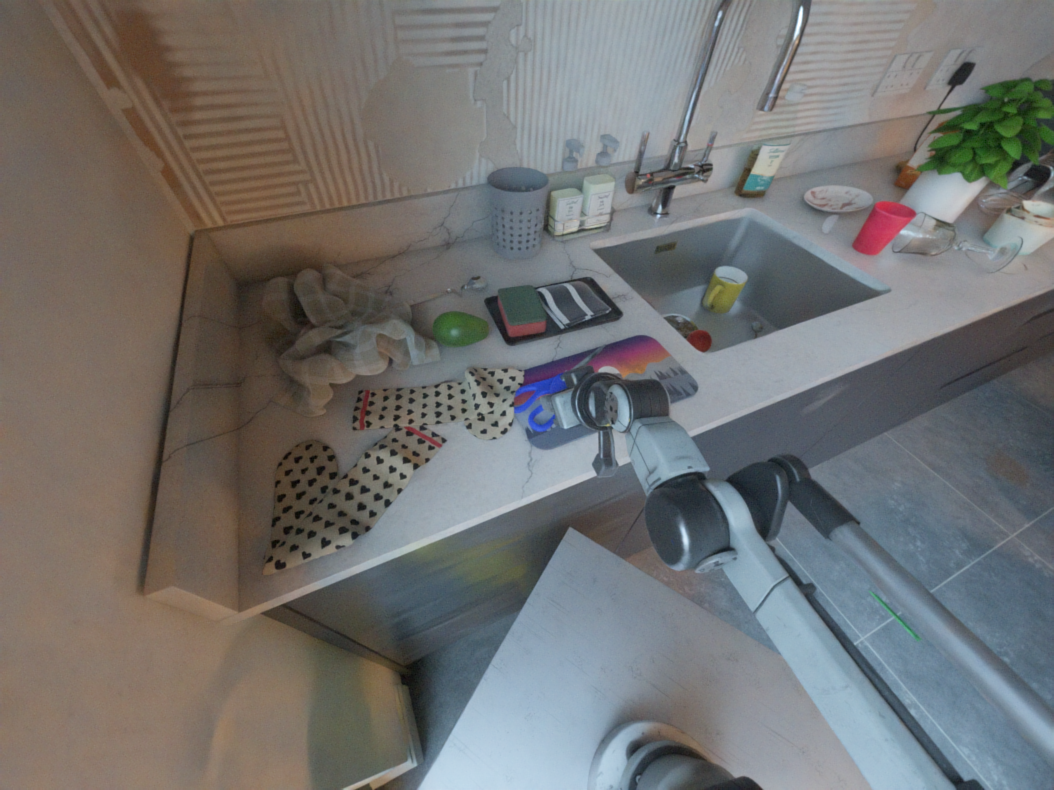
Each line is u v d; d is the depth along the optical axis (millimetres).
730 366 618
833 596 1266
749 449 828
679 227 927
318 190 687
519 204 706
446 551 546
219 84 546
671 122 863
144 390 404
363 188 712
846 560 1339
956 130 865
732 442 736
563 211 814
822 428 976
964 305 733
